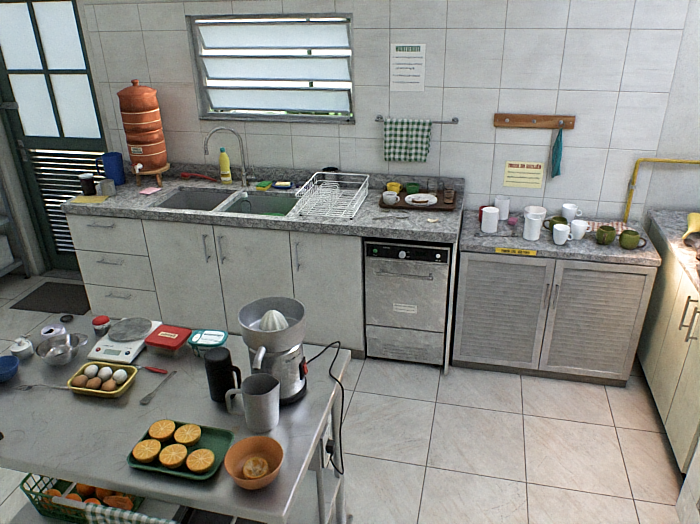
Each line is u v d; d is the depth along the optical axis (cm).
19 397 172.3
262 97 332.7
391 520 228.3
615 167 296.4
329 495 205.5
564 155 299.9
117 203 318.5
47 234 427.6
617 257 267.2
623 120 285.2
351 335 314.4
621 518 226.2
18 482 249.0
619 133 288.4
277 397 155.8
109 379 178.2
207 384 176.8
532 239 284.1
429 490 241.7
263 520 134.2
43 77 368.9
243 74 331.9
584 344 291.9
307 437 155.1
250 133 337.5
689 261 242.7
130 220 315.2
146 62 332.8
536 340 297.3
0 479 250.6
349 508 234.1
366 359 328.1
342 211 299.6
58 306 388.7
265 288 313.9
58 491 201.4
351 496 239.7
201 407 167.0
